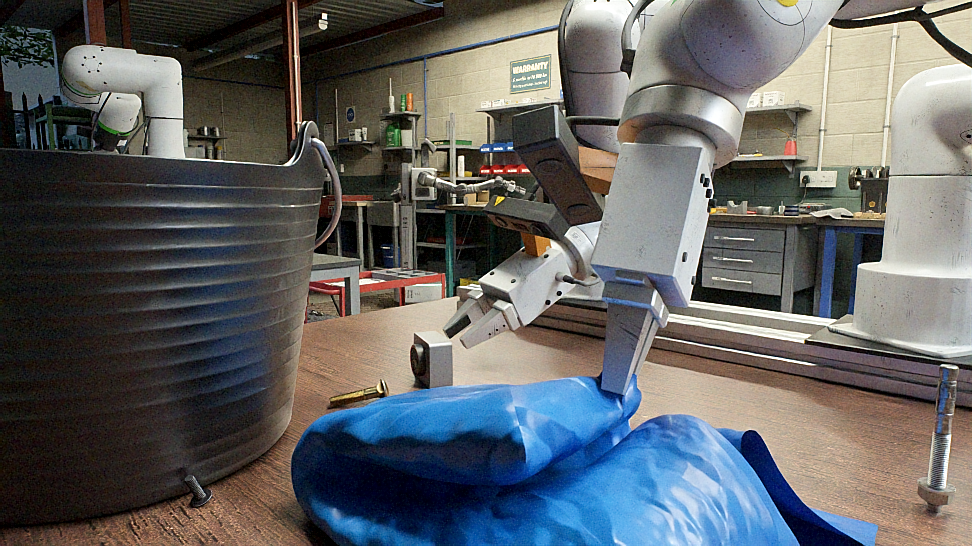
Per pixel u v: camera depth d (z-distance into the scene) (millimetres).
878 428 540
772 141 4266
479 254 6405
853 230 3391
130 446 383
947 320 608
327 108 8140
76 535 374
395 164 7177
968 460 477
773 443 509
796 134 4142
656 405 596
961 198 611
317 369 713
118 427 376
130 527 383
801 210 3880
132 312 361
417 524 331
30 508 374
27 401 354
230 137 8383
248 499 417
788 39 345
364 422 372
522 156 391
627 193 377
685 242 359
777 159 4017
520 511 317
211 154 8089
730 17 342
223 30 7095
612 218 376
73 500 378
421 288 5265
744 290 3829
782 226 3639
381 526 336
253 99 8554
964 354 601
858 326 677
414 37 6782
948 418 391
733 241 3847
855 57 3869
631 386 368
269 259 424
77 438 368
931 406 594
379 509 363
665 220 362
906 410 584
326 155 459
